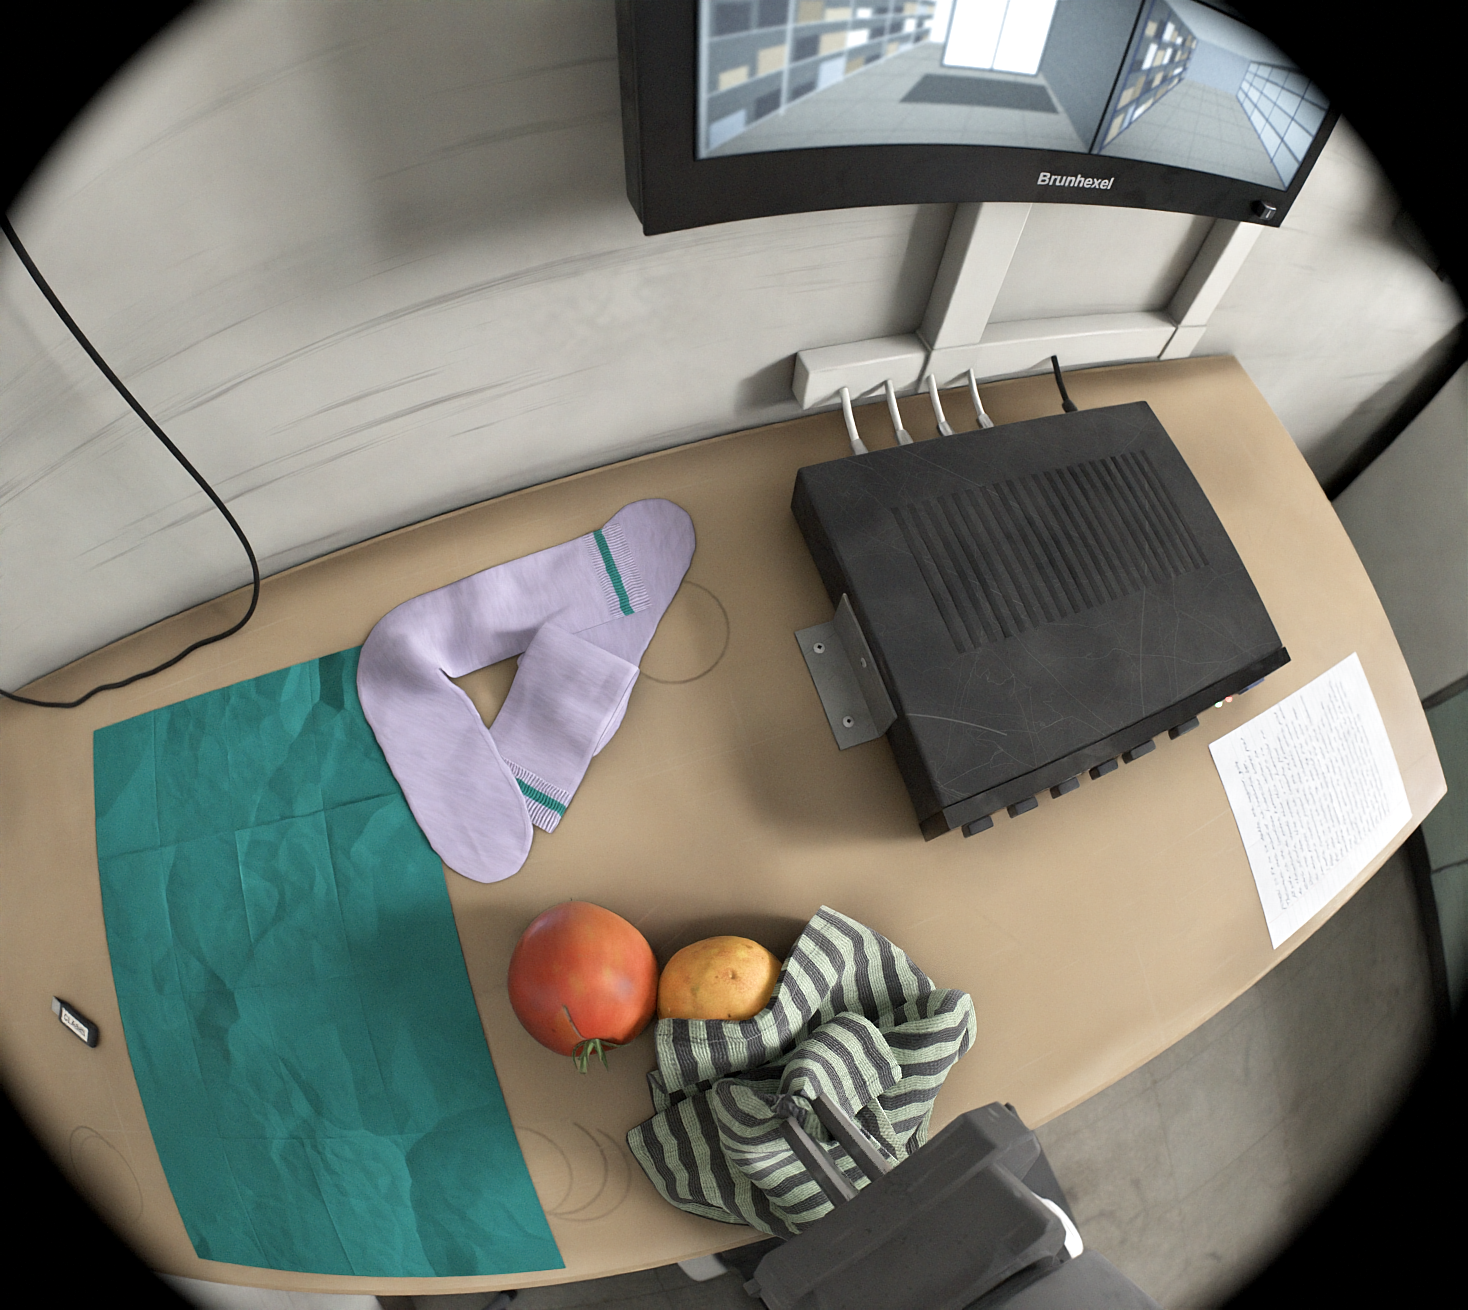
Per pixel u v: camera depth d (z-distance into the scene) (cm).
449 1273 31.5
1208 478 53.9
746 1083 33.4
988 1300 15.6
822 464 46.2
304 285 29.8
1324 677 47.1
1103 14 18.5
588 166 29.9
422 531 50.1
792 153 24.9
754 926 41.0
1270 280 49.9
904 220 38.5
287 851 41.4
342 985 38.5
